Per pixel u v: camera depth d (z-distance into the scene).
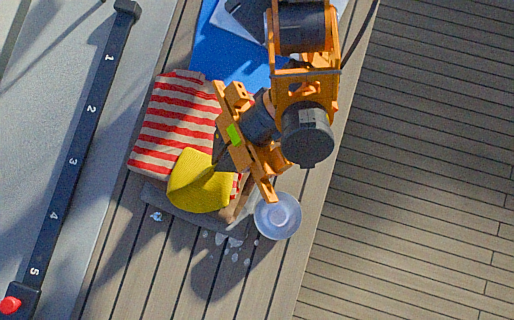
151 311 0.800
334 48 0.497
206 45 0.862
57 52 0.878
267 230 0.795
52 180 0.843
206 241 0.812
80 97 0.863
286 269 0.798
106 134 0.850
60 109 0.862
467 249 1.616
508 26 1.724
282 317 0.787
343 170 1.678
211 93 0.837
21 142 0.856
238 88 0.638
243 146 0.631
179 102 0.826
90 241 0.823
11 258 0.826
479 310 1.585
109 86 0.846
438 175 1.658
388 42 1.739
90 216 0.829
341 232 1.647
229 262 0.805
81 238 0.825
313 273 1.631
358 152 1.685
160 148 0.814
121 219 0.826
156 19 0.878
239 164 0.638
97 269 0.815
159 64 0.864
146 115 0.838
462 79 1.704
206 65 0.857
